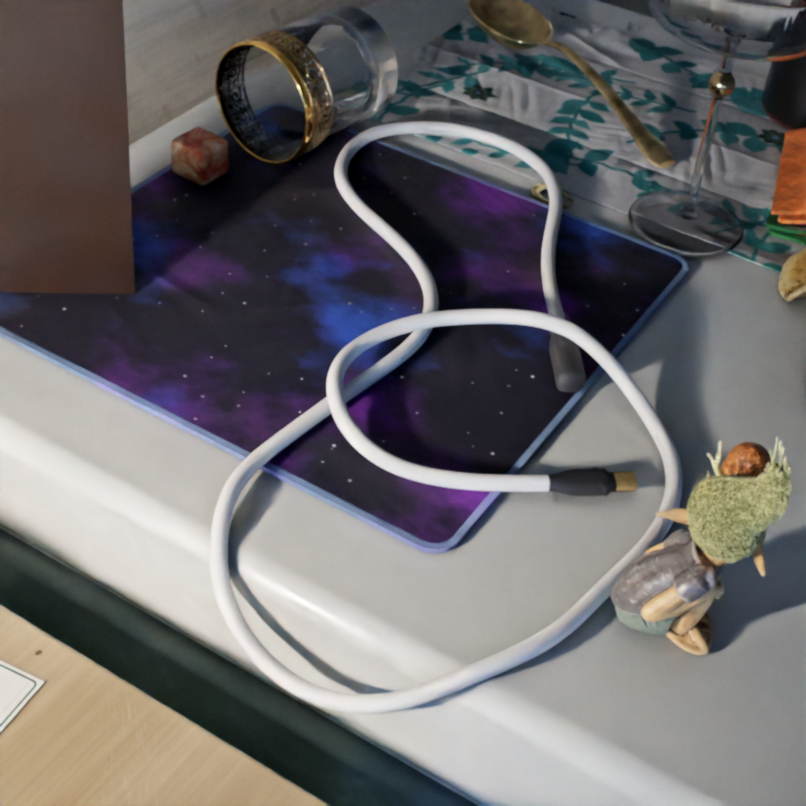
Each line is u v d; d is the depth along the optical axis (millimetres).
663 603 543
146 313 706
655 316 744
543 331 721
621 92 945
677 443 664
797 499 640
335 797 640
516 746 541
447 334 712
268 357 686
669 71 976
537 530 610
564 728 530
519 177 847
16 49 623
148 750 535
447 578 584
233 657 624
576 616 562
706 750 525
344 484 619
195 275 735
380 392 671
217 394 660
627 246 791
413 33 994
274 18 1081
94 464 621
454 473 619
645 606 549
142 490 610
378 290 738
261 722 640
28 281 706
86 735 538
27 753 530
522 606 575
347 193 798
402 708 543
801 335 741
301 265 750
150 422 645
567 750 527
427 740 573
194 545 594
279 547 590
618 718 534
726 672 556
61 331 689
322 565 584
